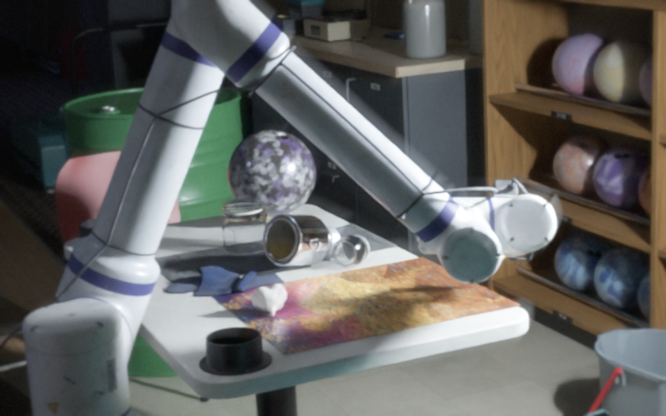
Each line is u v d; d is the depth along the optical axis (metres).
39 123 6.987
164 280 2.703
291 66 1.980
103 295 2.153
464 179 4.816
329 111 1.993
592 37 4.175
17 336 4.620
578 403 3.772
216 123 4.055
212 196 4.080
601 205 4.162
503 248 2.201
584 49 4.144
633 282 4.101
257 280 2.655
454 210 2.057
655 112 3.657
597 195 4.419
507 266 4.697
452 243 2.028
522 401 3.808
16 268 5.494
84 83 11.081
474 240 2.029
